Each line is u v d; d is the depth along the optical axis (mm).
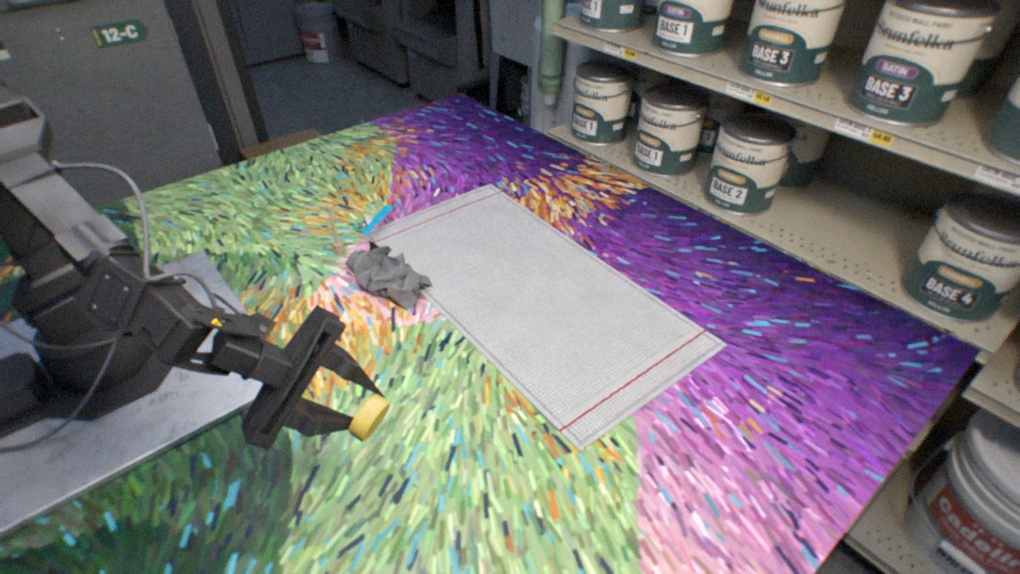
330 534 676
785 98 1153
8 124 563
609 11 1445
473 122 1552
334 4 3818
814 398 828
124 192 1664
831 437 777
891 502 1461
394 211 1213
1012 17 1043
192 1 2117
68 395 808
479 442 773
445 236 1137
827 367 874
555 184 1298
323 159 1393
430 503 706
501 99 3340
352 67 4240
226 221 1186
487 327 939
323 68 4225
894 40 989
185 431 772
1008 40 1171
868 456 755
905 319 955
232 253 1101
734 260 1079
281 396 558
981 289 1053
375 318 961
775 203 1440
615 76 1588
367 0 3731
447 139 1474
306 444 772
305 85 3970
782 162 1319
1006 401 1073
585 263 1069
